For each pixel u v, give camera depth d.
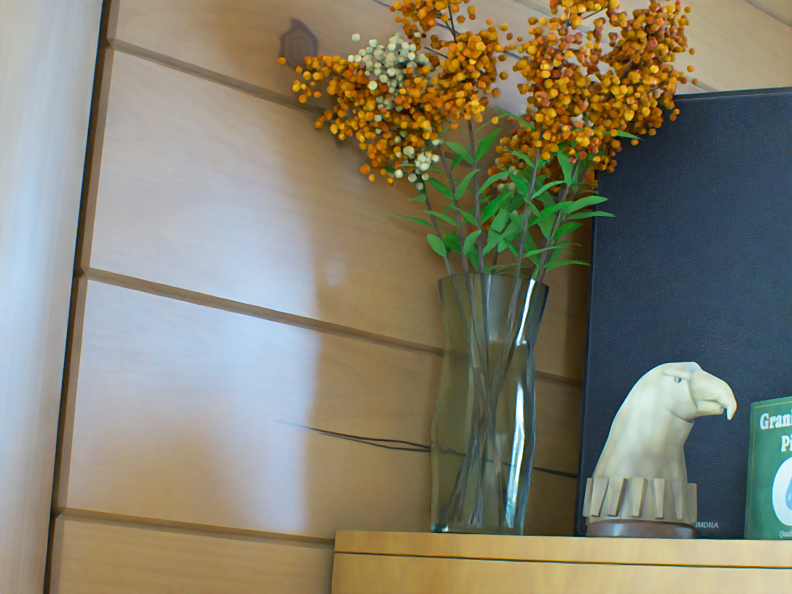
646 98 1.480
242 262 1.449
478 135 1.678
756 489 1.412
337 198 1.534
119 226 1.359
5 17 1.215
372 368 1.551
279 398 1.469
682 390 1.368
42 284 1.235
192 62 1.424
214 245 1.428
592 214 1.554
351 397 1.530
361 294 1.548
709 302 1.550
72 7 1.267
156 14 1.399
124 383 1.352
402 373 1.579
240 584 1.424
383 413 1.558
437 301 1.619
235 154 1.451
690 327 1.554
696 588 1.225
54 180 1.248
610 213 1.615
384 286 1.569
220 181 1.437
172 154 1.402
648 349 1.571
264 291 1.465
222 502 1.416
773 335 1.513
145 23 1.391
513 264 1.599
